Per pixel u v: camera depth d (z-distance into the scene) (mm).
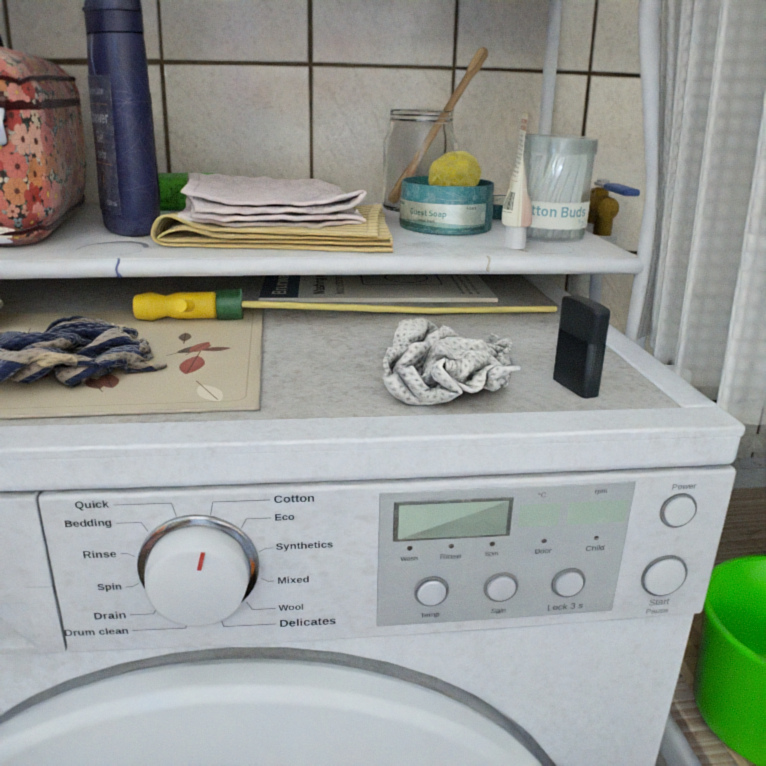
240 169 800
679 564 433
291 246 562
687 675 609
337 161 809
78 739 407
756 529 827
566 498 409
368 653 445
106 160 579
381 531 403
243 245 562
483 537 412
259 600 412
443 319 590
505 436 392
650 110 545
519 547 418
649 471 413
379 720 424
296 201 588
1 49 549
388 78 781
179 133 778
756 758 515
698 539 432
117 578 396
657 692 488
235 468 380
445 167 639
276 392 441
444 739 435
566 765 505
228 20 742
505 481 401
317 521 396
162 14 732
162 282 684
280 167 804
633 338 588
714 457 412
